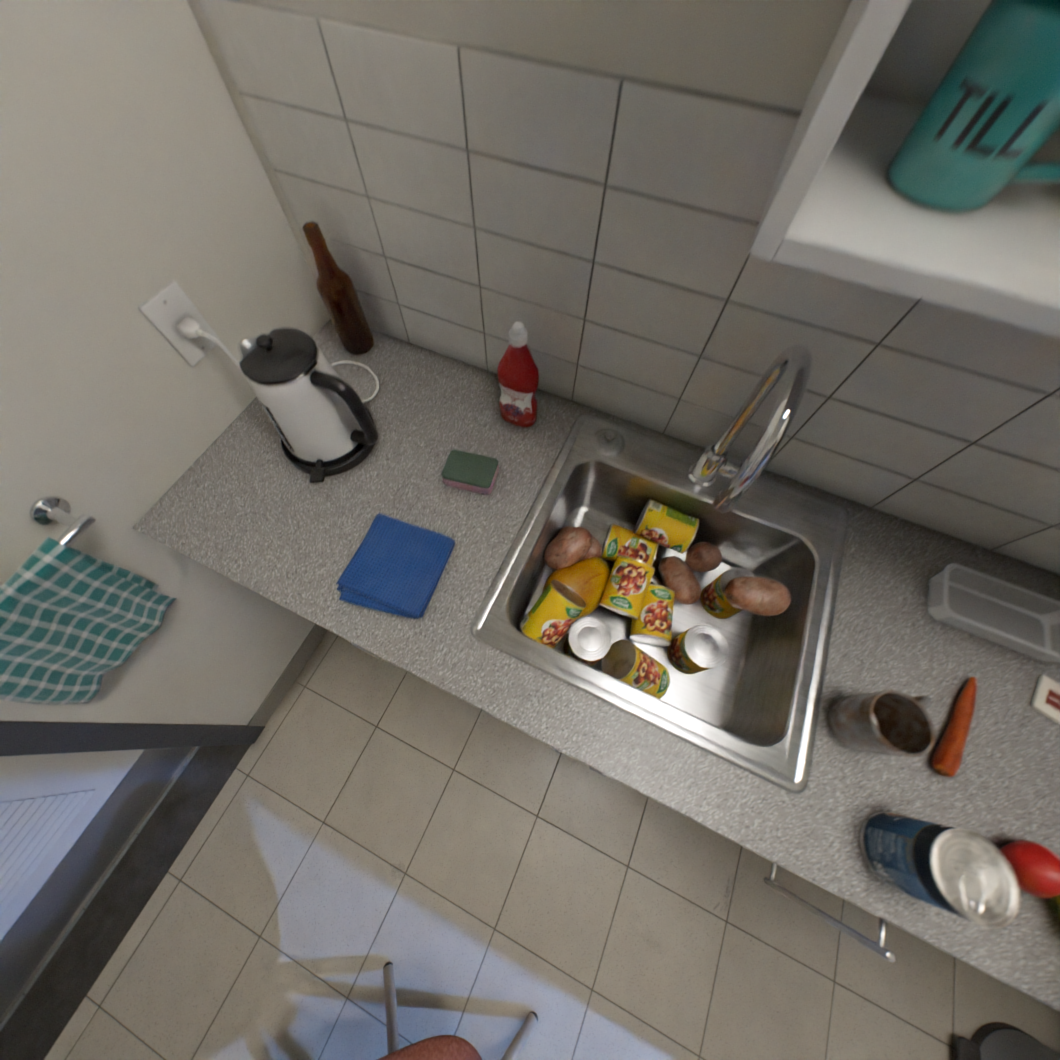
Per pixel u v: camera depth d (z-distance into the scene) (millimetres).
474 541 774
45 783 1002
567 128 518
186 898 1269
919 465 686
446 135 583
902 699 586
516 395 803
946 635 701
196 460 849
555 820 1351
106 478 730
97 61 538
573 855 1313
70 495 691
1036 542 710
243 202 759
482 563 756
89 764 1089
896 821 556
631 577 801
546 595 763
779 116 433
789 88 420
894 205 315
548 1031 1148
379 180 680
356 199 728
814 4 374
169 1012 1164
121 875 1292
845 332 572
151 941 1227
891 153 346
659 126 479
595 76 468
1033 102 254
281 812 1361
